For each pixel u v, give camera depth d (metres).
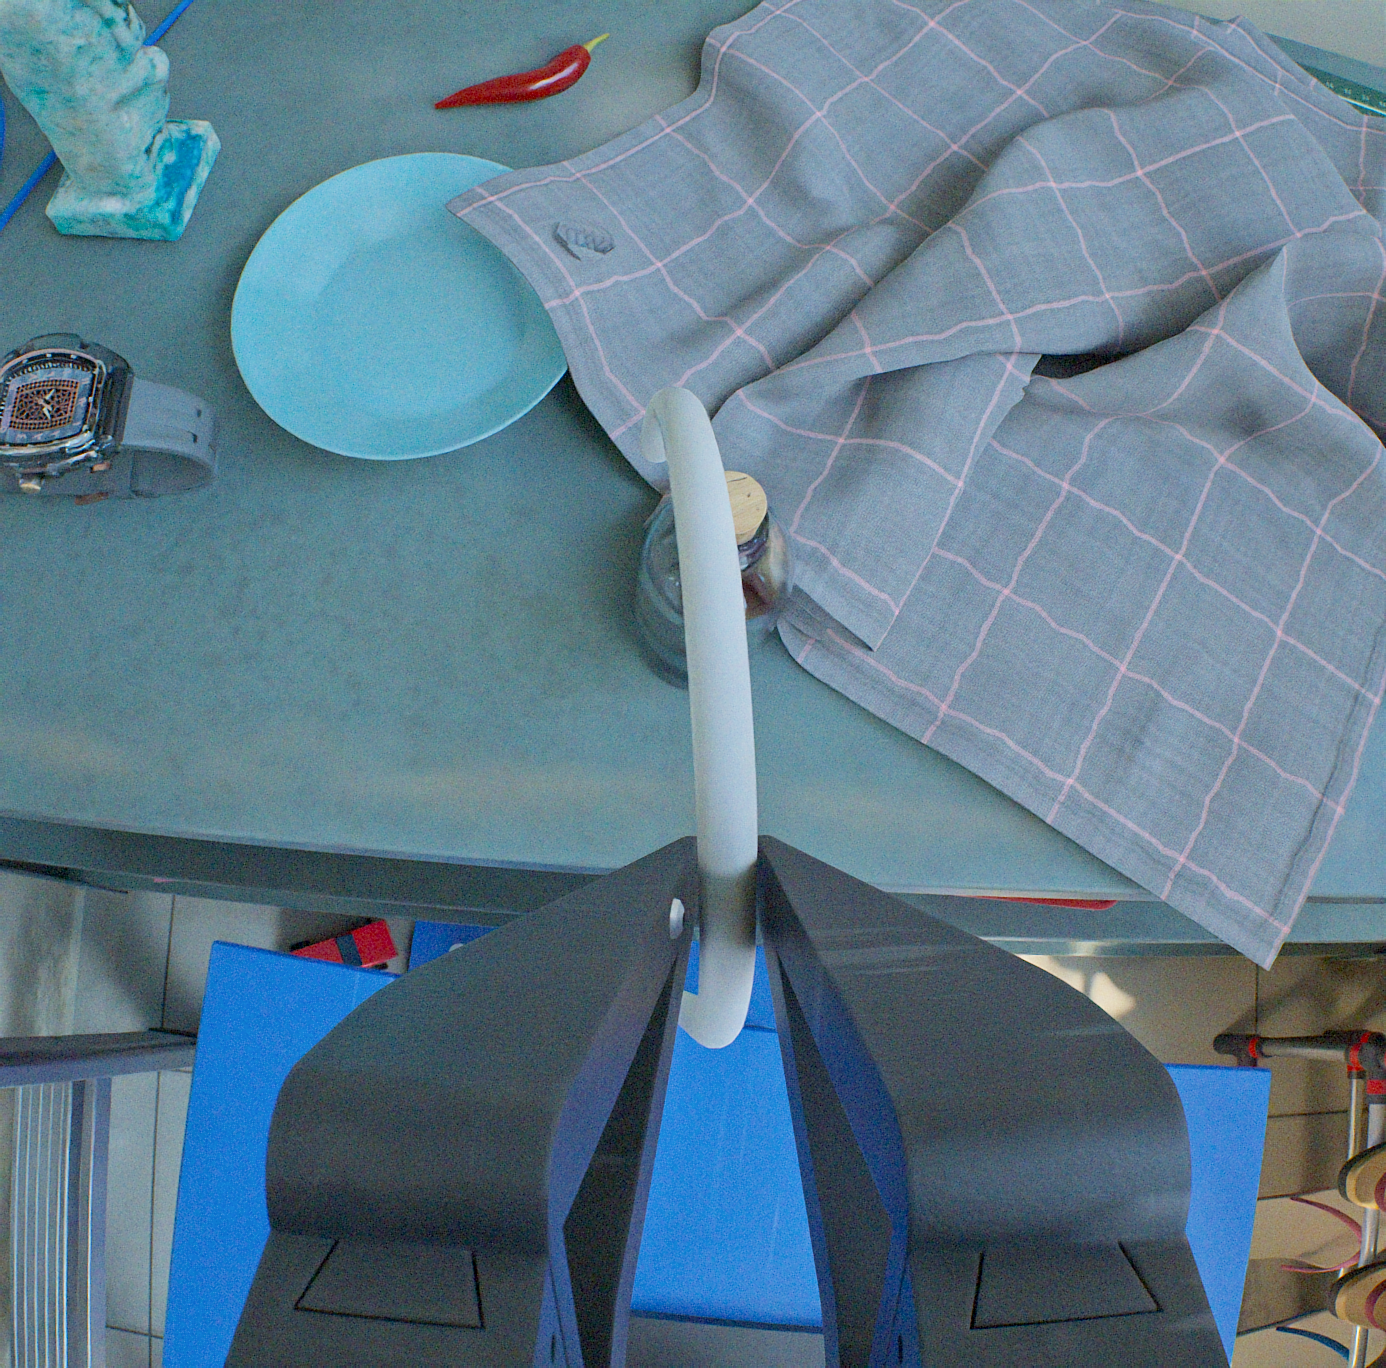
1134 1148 0.067
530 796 0.332
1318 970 1.190
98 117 0.310
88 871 1.033
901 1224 0.068
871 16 0.405
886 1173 0.073
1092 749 0.340
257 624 0.339
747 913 0.135
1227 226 0.360
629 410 0.350
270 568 0.343
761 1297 0.391
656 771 0.337
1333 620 0.360
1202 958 1.186
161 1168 1.060
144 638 0.335
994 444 0.368
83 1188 0.802
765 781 0.338
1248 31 0.420
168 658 0.334
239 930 1.126
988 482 0.365
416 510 0.351
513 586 0.347
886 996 0.088
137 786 0.324
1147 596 0.356
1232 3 0.447
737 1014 0.147
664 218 0.378
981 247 0.344
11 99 0.383
